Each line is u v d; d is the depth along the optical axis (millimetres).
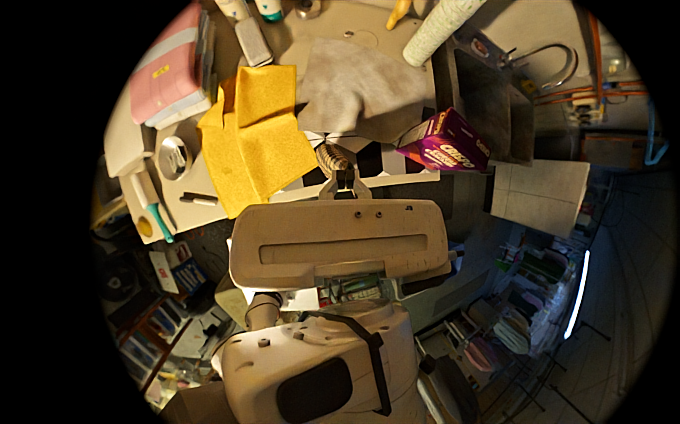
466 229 2018
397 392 51
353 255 102
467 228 2021
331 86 262
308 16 146
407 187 1402
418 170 439
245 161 243
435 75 427
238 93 174
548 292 2981
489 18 174
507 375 1662
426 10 192
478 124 675
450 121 199
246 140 228
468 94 623
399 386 53
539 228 1233
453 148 240
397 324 72
